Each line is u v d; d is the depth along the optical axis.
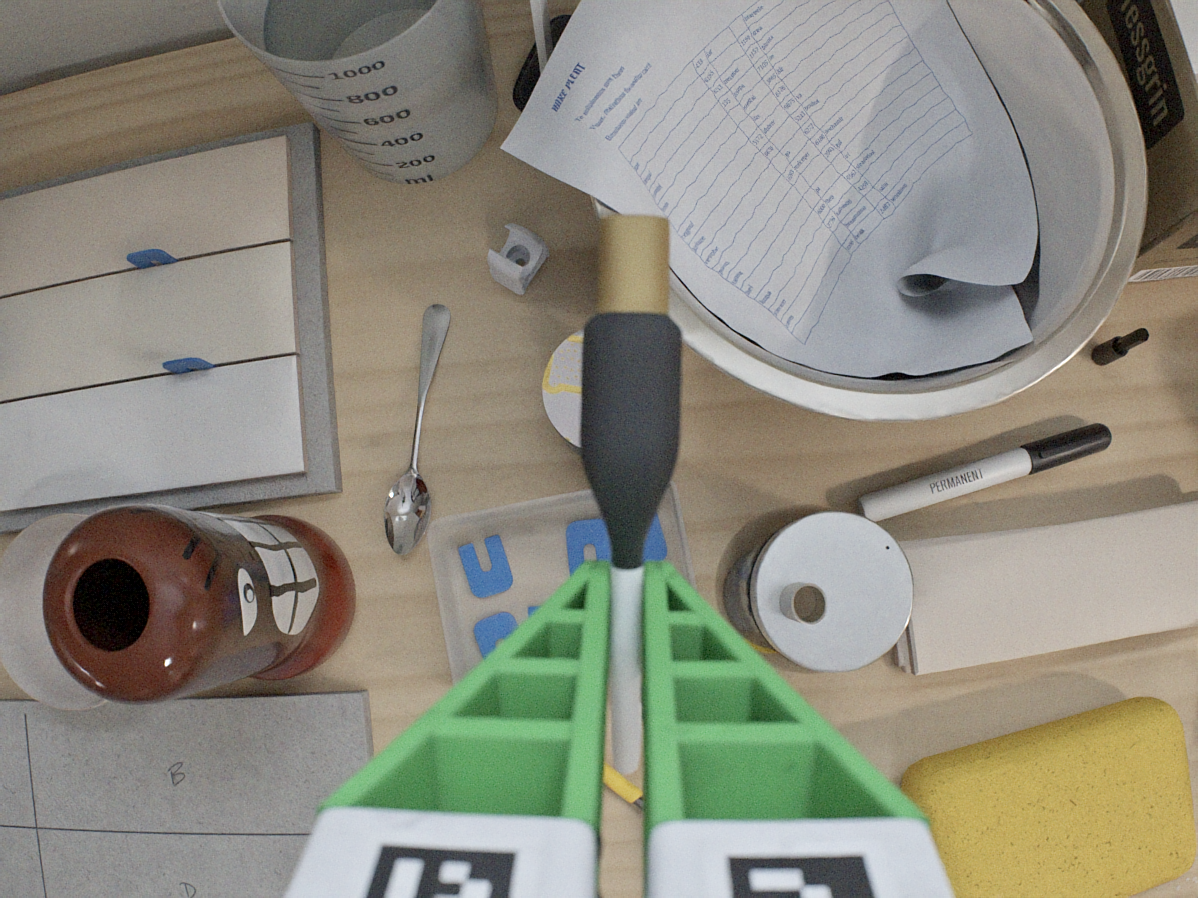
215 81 0.521
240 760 0.461
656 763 0.093
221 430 0.472
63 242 0.492
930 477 0.457
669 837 0.082
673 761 0.094
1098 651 0.452
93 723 0.469
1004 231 0.435
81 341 0.484
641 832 0.457
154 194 0.491
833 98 0.436
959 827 0.406
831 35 0.423
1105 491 0.461
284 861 0.454
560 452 0.482
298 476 0.476
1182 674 0.447
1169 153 0.372
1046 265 0.397
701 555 0.471
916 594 0.436
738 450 0.476
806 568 0.360
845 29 0.423
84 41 0.528
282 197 0.485
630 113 0.381
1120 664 0.450
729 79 0.415
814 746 0.098
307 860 0.079
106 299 0.485
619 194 0.371
